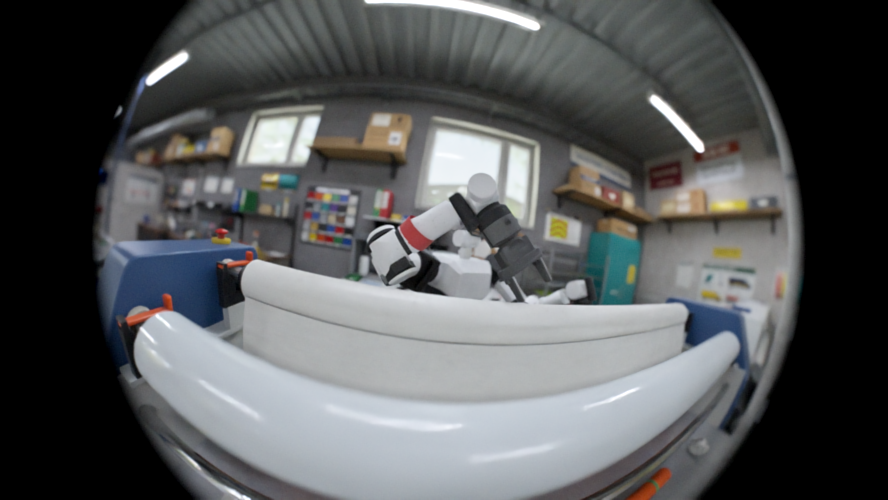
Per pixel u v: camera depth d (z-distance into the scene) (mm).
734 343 202
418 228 460
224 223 2228
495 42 1708
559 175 2810
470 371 335
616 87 1692
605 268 2292
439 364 331
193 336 111
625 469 229
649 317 408
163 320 94
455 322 341
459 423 140
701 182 1734
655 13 539
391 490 85
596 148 2887
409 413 145
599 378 362
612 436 118
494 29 1513
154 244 156
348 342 316
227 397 86
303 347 299
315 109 2455
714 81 669
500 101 2672
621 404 145
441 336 337
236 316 316
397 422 131
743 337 220
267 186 2315
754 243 852
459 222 490
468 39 1729
